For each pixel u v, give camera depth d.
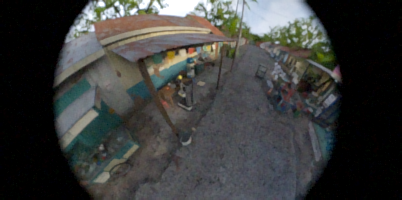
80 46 0.717
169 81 3.978
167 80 3.835
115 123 2.214
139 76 2.529
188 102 2.773
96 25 1.059
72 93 0.752
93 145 1.418
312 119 2.007
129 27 1.551
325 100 1.362
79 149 0.907
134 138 1.744
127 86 2.256
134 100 2.682
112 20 1.494
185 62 4.379
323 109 1.417
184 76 3.543
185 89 2.434
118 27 1.388
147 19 2.269
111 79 1.689
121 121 2.443
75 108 0.431
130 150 1.446
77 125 0.364
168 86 3.071
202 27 4.046
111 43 1.270
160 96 3.508
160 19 2.646
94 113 0.564
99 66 1.244
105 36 1.038
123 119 2.446
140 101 2.944
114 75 1.733
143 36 1.959
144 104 3.172
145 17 2.334
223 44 2.472
